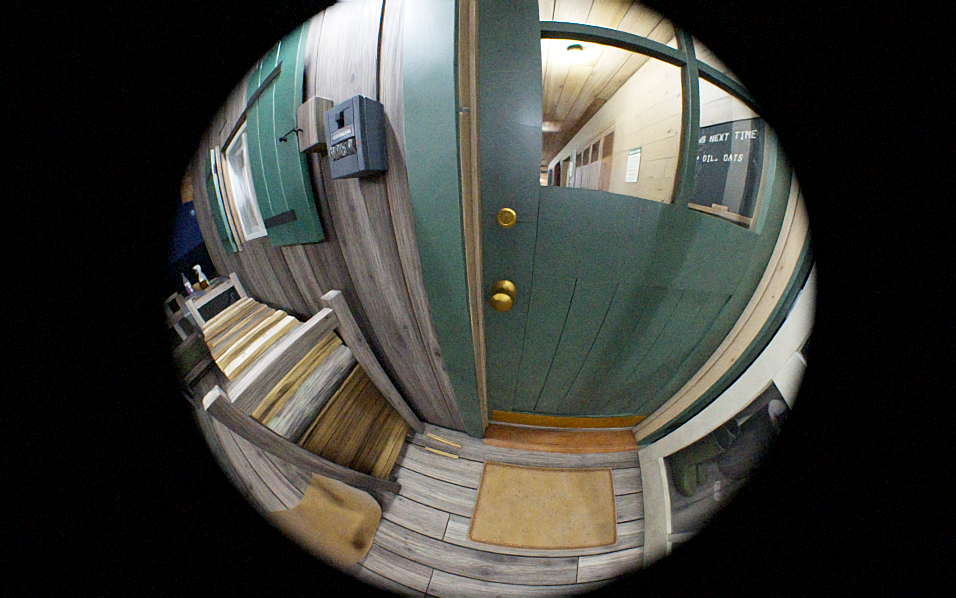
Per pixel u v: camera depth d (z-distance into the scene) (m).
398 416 0.712
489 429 0.896
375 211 0.319
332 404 0.393
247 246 0.501
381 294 0.431
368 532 0.350
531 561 0.301
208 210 0.480
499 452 0.786
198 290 0.640
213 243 0.668
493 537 0.410
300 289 0.524
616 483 0.554
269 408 0.258
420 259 0.331
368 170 0.234
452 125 0.208
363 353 0.486
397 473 0.648
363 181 0.290
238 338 0.394
